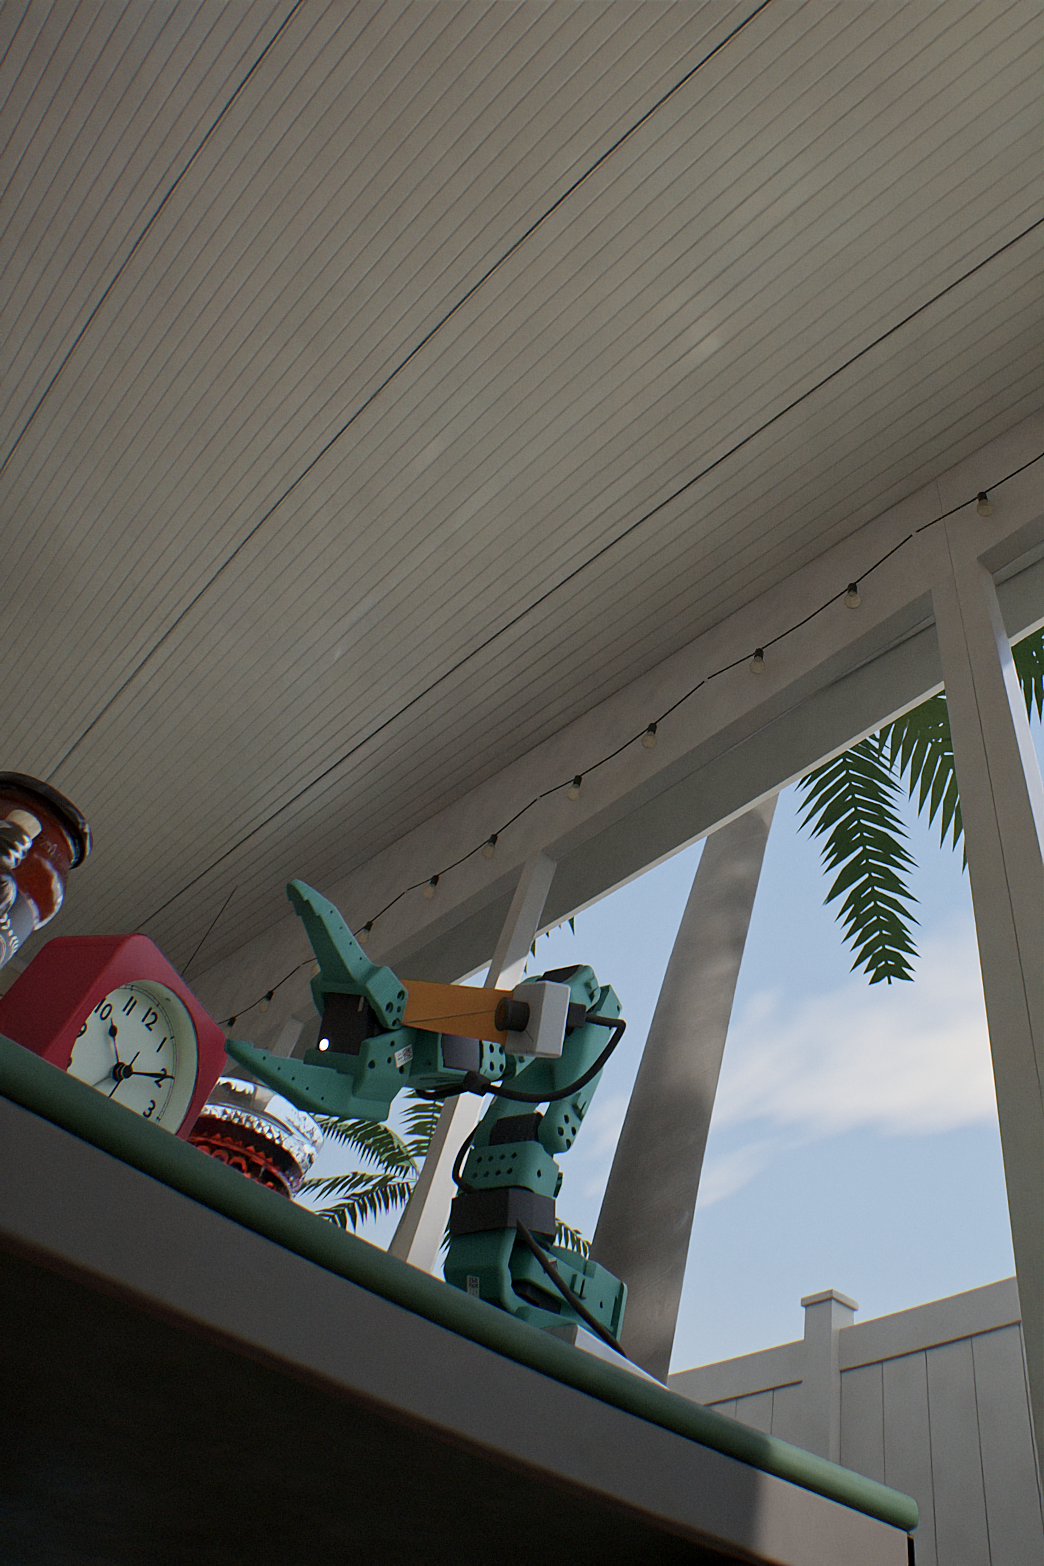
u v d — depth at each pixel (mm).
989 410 2025
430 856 2698
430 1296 394
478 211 1910
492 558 2384
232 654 2681
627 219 1890
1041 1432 693
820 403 2062
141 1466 538
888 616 1835
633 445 2169
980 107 1700
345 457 2271
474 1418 381
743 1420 2775
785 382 2047
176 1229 338
